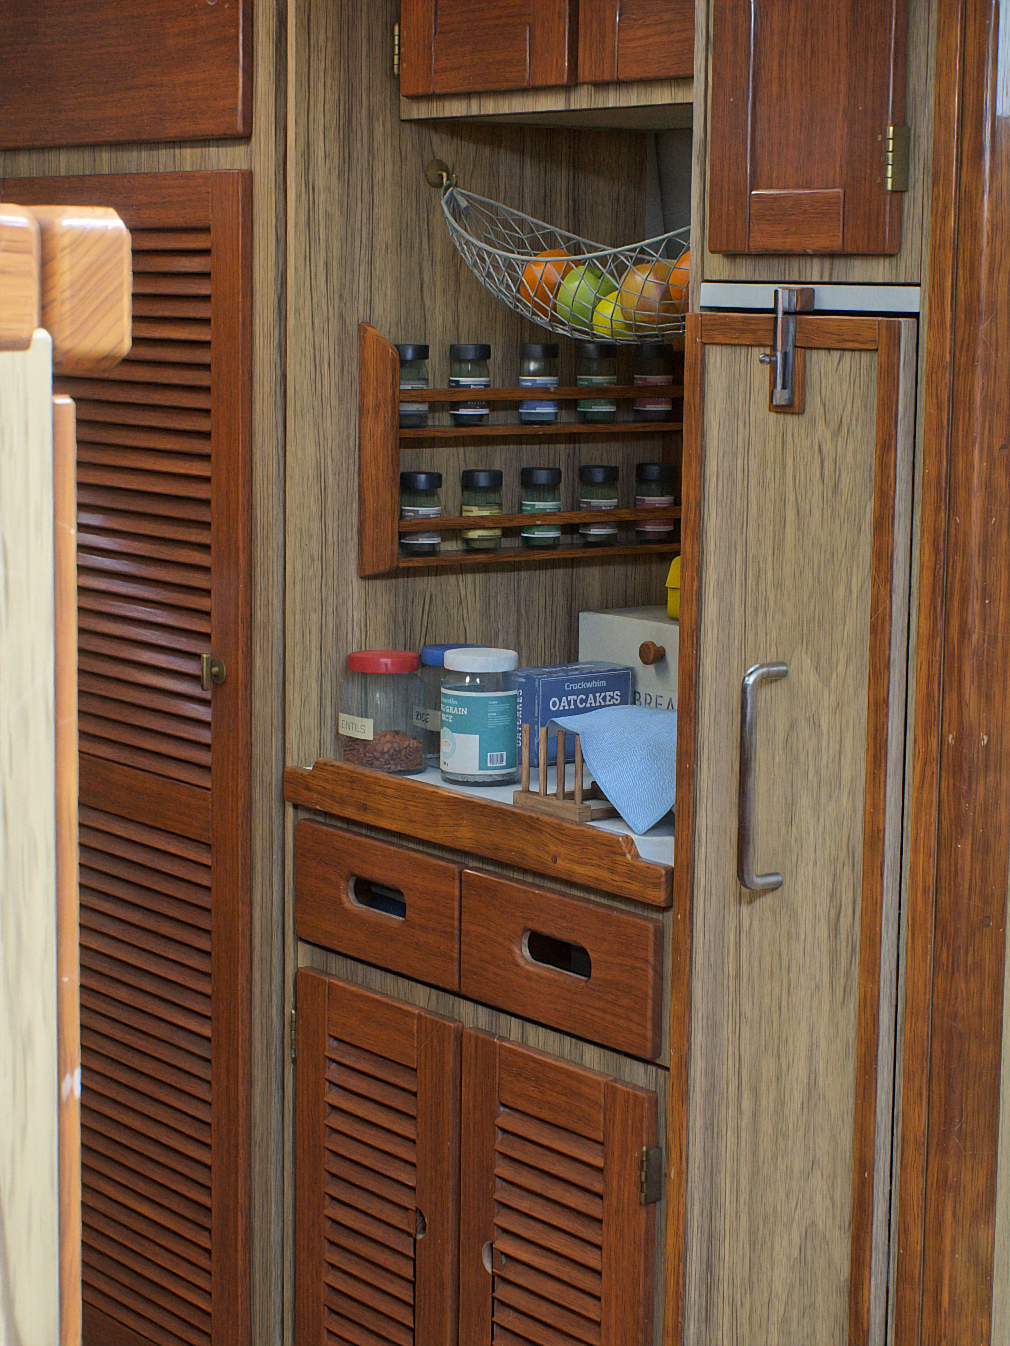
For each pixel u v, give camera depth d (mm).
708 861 2557
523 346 3208
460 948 2889
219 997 3252
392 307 3134
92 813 3477
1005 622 2318
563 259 2828
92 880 3480
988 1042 2363
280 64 3062
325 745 3149
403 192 3125
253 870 3207
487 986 2846
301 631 3113
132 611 3355
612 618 3260
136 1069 3440
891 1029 2403
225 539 3173
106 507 3384
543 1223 2814
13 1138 540
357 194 3091
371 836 3016
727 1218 2570
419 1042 2948
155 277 3275
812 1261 2483
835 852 2424
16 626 529
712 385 2509
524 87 2906
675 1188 2617
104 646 3417
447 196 3096
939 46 2275
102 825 3447
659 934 2641
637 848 2716
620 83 2807
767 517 2463
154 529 3301
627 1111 2680
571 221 3262
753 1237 2544
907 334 2323
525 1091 2807
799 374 2410
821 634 2419
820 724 2428
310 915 3098
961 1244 2372
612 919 2678
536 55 2883
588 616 3294
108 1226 3511
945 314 2290
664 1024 2655
